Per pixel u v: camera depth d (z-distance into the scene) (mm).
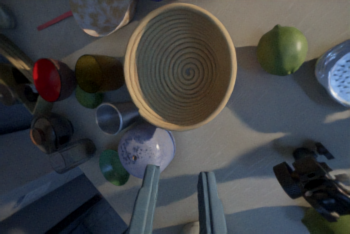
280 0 279
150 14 276
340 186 204
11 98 472
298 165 257
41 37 524
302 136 305
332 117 283
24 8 521
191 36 319
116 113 443
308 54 279
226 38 238
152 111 331
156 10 271
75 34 468
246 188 365
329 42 268
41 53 540
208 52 323
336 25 263
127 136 364
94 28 382
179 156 415
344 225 273
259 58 270
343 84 270
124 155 373
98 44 444
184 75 359
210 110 277
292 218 340
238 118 342
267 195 350
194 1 331
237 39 315
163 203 465
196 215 430
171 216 463
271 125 321
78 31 462
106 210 1765
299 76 289
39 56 547
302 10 272
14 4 531
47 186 1168
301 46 238
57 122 485
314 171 235
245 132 343
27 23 532
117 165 500
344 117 279
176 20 288
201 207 122
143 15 379
